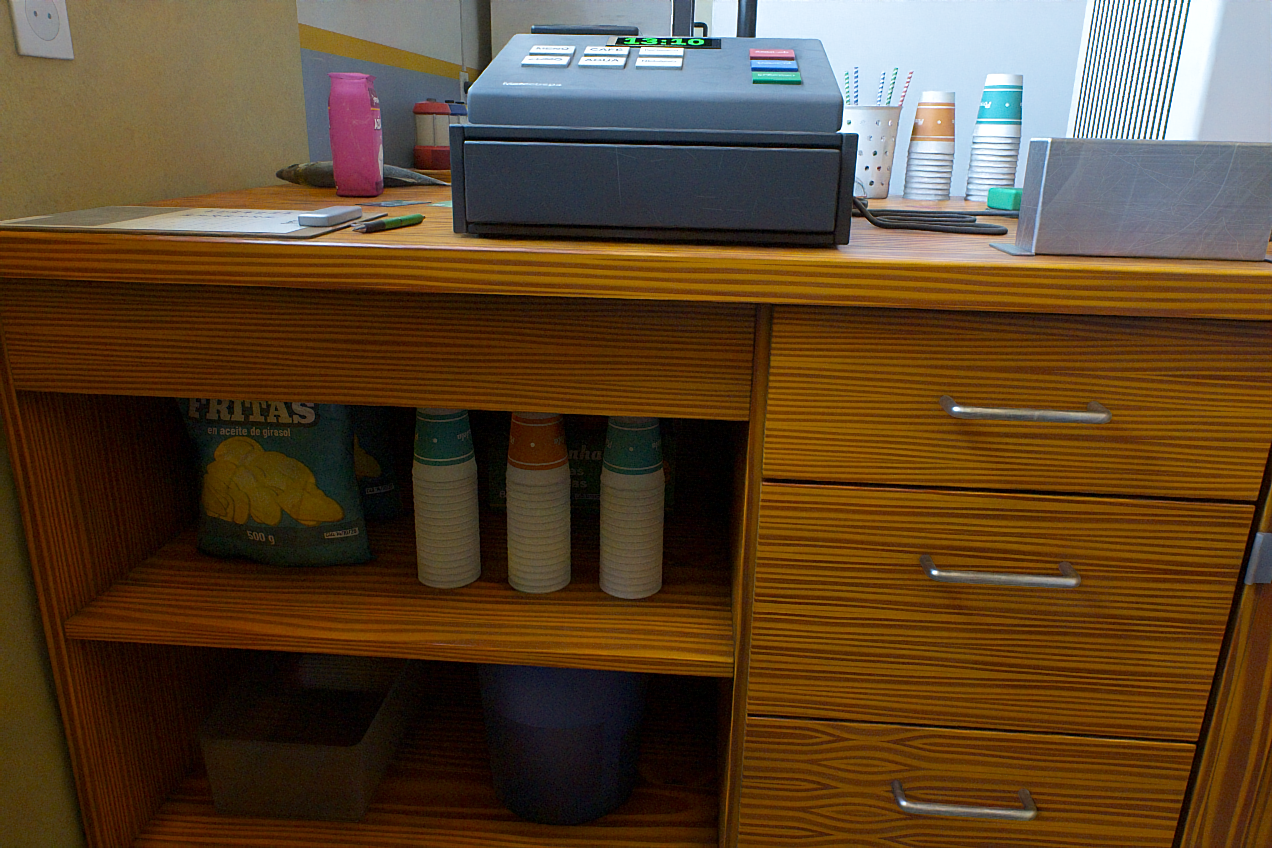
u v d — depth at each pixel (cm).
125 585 105.4
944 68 185.4
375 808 117.7
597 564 113.0
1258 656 86.0
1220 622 85.2
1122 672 87.5
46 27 96.1
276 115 149.2
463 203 82.1
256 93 142.3
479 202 80.7
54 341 87.3
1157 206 78.2
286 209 106.3
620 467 100.7
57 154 99.2
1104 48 122.5
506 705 110.5
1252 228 78.2
